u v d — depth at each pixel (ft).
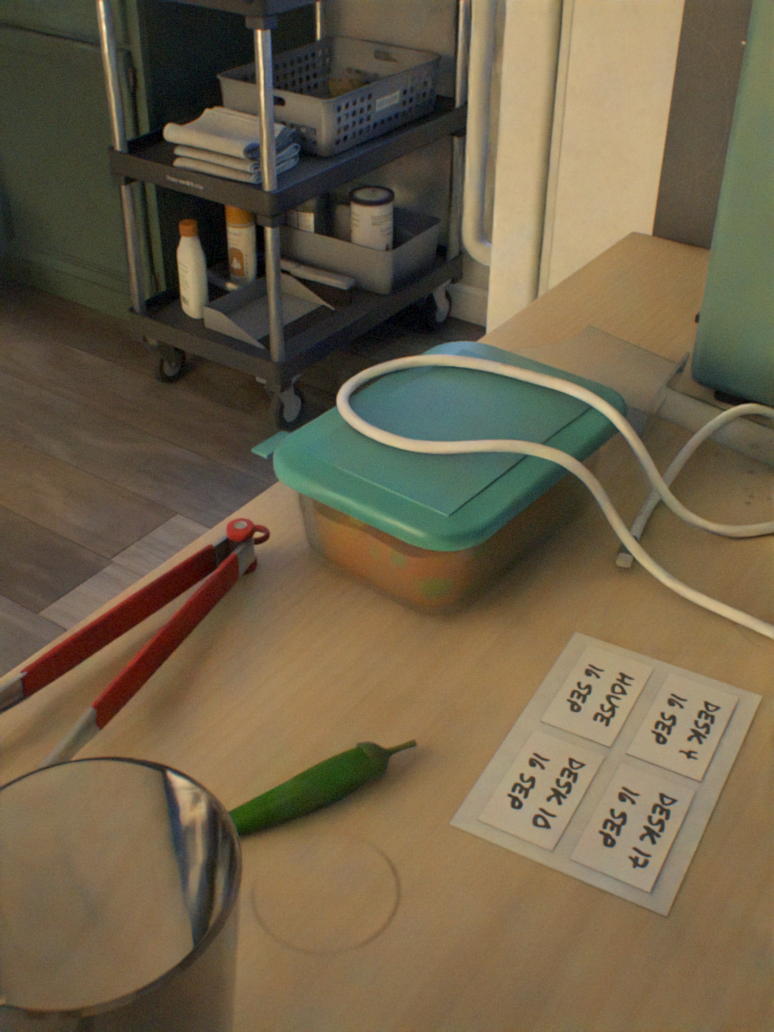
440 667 2.049
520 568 2.274
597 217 3.880
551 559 2.298
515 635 2.118
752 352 2.634
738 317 2.614
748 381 2.673
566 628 2.134
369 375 2.389
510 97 3.866
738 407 2.540
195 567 2.173
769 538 2.358
